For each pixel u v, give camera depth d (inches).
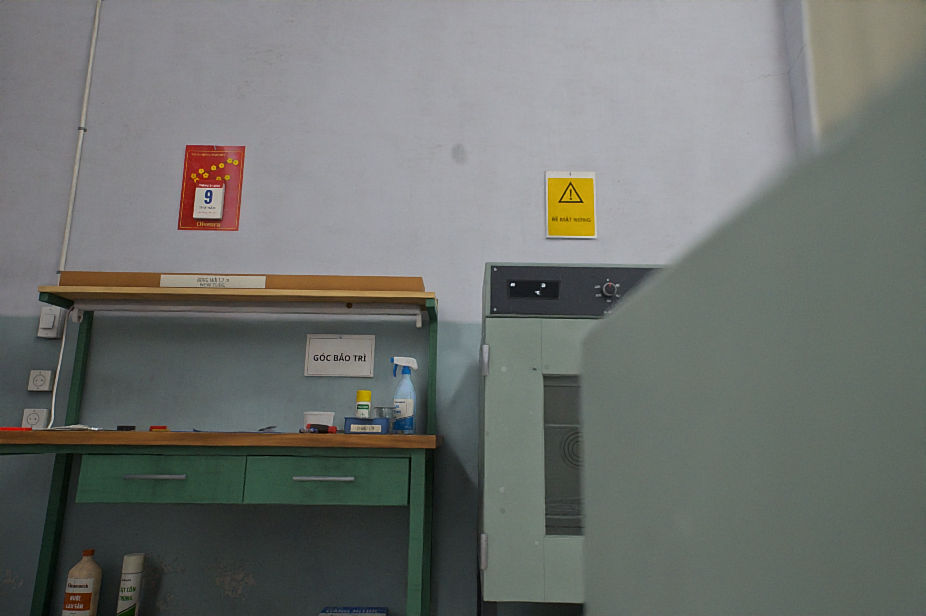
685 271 8.83
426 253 94.42
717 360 7.67
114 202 96.22
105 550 86.08
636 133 98.23
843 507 5.14
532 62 100.79
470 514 86.78
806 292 5.71
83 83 100.25
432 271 93.84
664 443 9.65
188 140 98.26
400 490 67.13
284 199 96.24
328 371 90.58
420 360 91.13
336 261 94.21
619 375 12.51
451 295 93.08
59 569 85.64
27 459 88.57
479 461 79.20
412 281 83.09
